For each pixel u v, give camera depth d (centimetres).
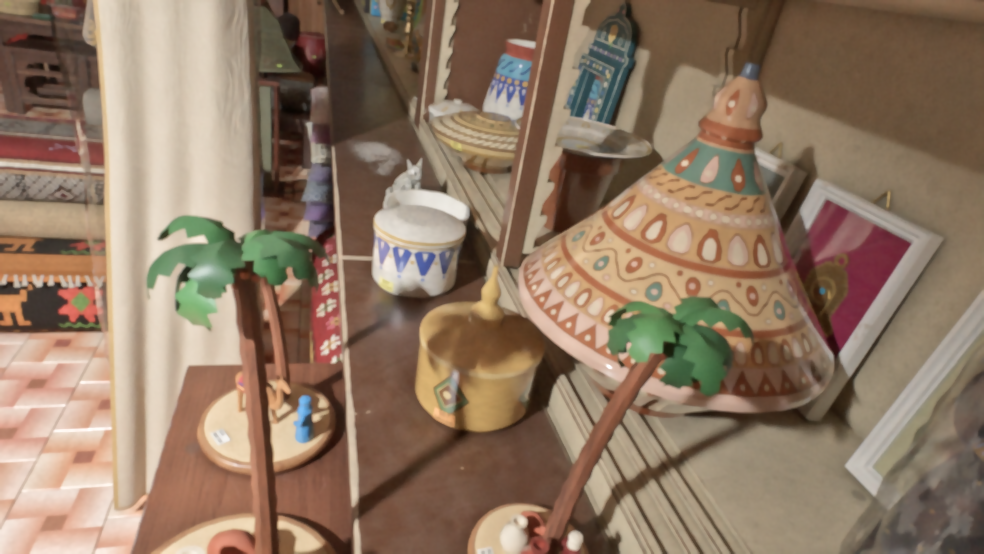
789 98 75.3
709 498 53.4
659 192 54.3
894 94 61.8
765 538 49.9
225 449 56.7
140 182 106.9
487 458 58.0
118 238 108.9
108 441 158.5
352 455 55.8
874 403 63.0
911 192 59.7
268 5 514.2
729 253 51.2
